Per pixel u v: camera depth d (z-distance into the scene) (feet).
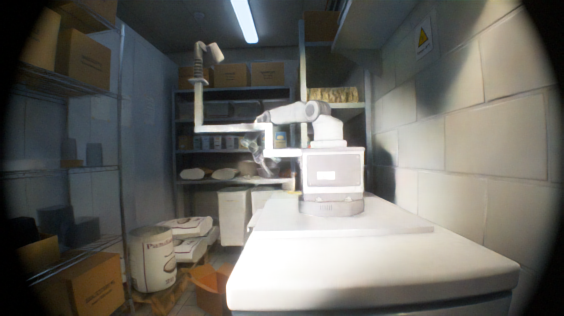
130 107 7.486
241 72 9.747
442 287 1.308
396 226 2.109
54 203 4.639
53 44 3.227
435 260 1.510
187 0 7.441
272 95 10.643
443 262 1.470
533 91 1.517
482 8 1.935
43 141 4.399
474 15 2.061
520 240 1.650
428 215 3.100
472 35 2.132
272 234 2.078
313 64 6.213
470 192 2.295
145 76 8.311
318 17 5.403
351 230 2.068
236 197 8.855
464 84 2.326
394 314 1.319
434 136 2.943
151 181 8.683
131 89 7.519
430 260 1.518
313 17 5.401
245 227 8.984
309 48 5.257
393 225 2.143
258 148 4.326
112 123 6.638
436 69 2.813
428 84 3.017
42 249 3.101
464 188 2.389
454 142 2.546
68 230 4.011
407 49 3.522
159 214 9.156
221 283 6.036
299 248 1.843
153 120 8.881
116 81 6.771
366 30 3.923
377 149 5.000
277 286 1.340
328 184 2.556
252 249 1.842
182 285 6.129
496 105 1.918
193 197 11.444
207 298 5.366
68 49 3.646
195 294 6.182
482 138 2.114
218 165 11.388
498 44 1.815
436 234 2.012
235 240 8.930
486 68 1.997
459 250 1.631
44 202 4.378
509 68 1.729
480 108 2.124
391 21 3.608
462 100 2.375
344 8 4.215
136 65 7.748
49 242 3.256
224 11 8.236
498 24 1.781
